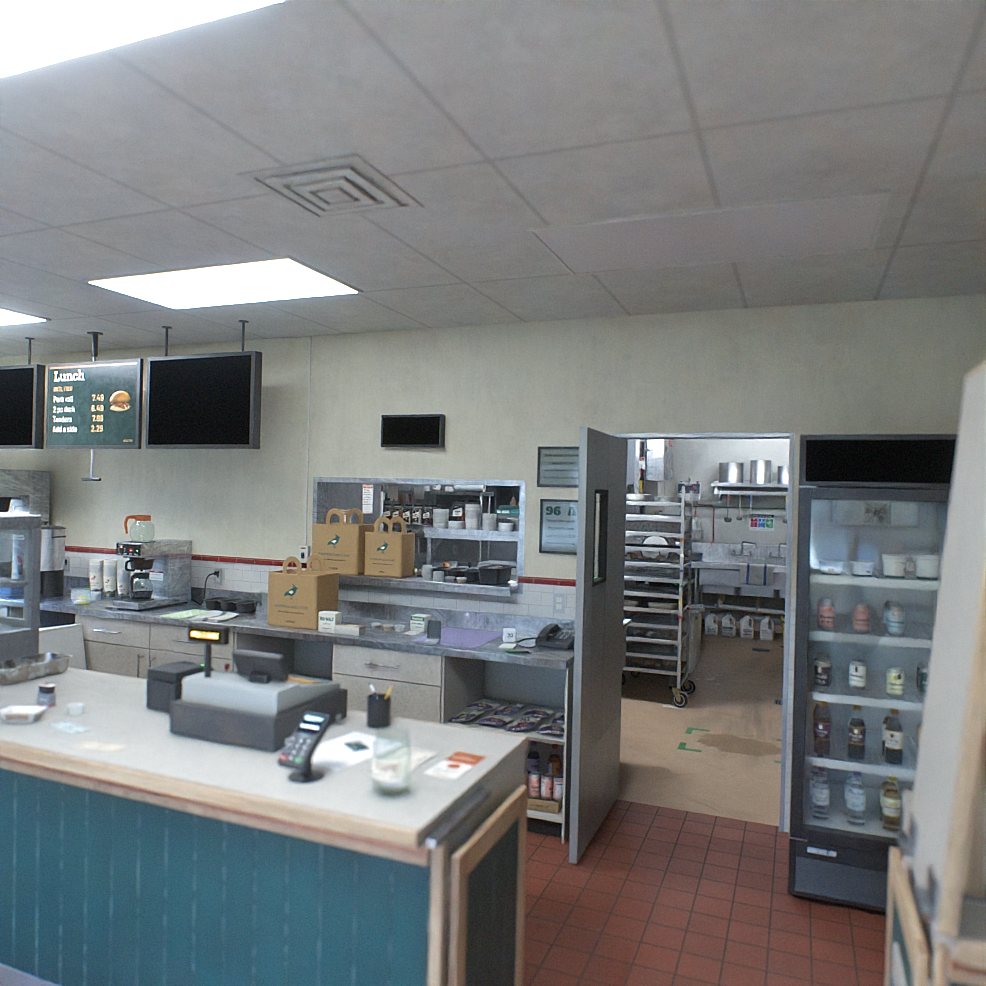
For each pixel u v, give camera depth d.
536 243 3.064
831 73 1.782
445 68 1.806
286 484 5.091
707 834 3.881
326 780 2.115
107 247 3.233
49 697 2.725
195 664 2.841
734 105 1.943
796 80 1.817
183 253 3.297
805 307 3.915
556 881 3.375
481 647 3.995
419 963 1.883
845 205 2.551
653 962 2.796
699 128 2.070
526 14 1.593
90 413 5.057
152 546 4.939
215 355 4.647
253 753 2.315
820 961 2.818
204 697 2.453
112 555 5.663
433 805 1.964
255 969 2.067
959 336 3.658
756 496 9.956
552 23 1.622
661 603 6.380
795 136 2.100
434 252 3.210
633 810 4.162
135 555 4.870
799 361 3.923
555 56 1.745
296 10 1.596
